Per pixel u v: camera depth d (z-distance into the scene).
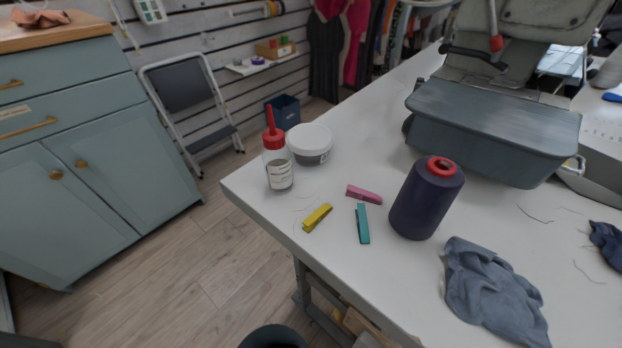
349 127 0.482
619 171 0.379
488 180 0.370
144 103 0.845
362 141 0.447
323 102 2.183
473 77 0.402
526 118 0.306
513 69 0.385
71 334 0.883
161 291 0.991
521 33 0.322
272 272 1.044
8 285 1.015
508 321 0.218
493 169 0.302
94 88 0.722
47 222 0.788
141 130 0.878
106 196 0.893
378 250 0.286
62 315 0.929
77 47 0.654
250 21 1.401
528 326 0.217
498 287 0.235
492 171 0.304
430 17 2.251
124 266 1.071
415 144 0.356
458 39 0.411
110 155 0.838
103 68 0.716
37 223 0.769
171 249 1.129
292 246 0.308
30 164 0.691
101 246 0.967
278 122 1.754
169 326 0.898
